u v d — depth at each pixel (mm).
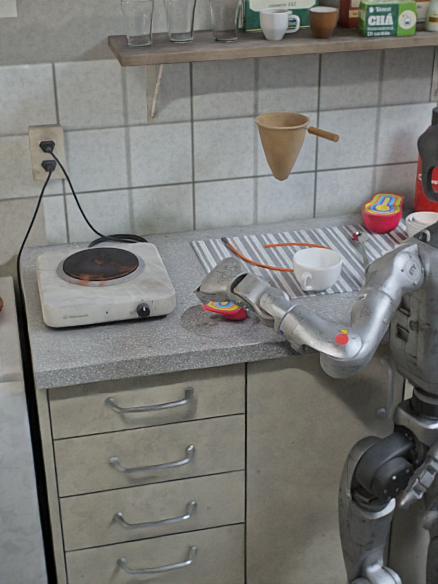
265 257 2146
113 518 1963
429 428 1777
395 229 2278
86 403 1830
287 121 2072
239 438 1948
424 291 1623
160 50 1918
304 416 1961
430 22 2032
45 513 2564
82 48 2052
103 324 1883
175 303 1899
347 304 1945
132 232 2265
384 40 1987
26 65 2041
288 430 1968
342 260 1967
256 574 2123
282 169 2043
